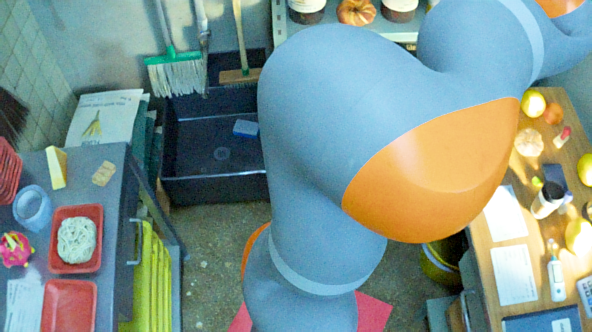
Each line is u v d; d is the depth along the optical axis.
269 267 0.562
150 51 1.749
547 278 0.956
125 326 1.299
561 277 0.936
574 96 1.257
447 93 0.335
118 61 1.766
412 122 0.316
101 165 1.120
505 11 0.411
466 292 1.017
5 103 1.220
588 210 1.020
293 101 0.352
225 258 1.828
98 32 1.617
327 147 0.336
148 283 1.315
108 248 0.998
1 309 0.894
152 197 1.379
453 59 0.394
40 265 0.965
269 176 0.451
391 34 1.194
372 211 0.337
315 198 0.440
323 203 0.446
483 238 1.017
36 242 0.997
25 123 1.428
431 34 0.439
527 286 0.946
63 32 1.579
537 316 0.894
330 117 0.332
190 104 2.027
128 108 1.684
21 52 1.390
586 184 1.065
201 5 1.556
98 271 0.966
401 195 0.317
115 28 1.617
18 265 0.961
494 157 0.330
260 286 0.655
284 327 0.632
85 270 0.933
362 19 1.190
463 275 1.090
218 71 1.881
